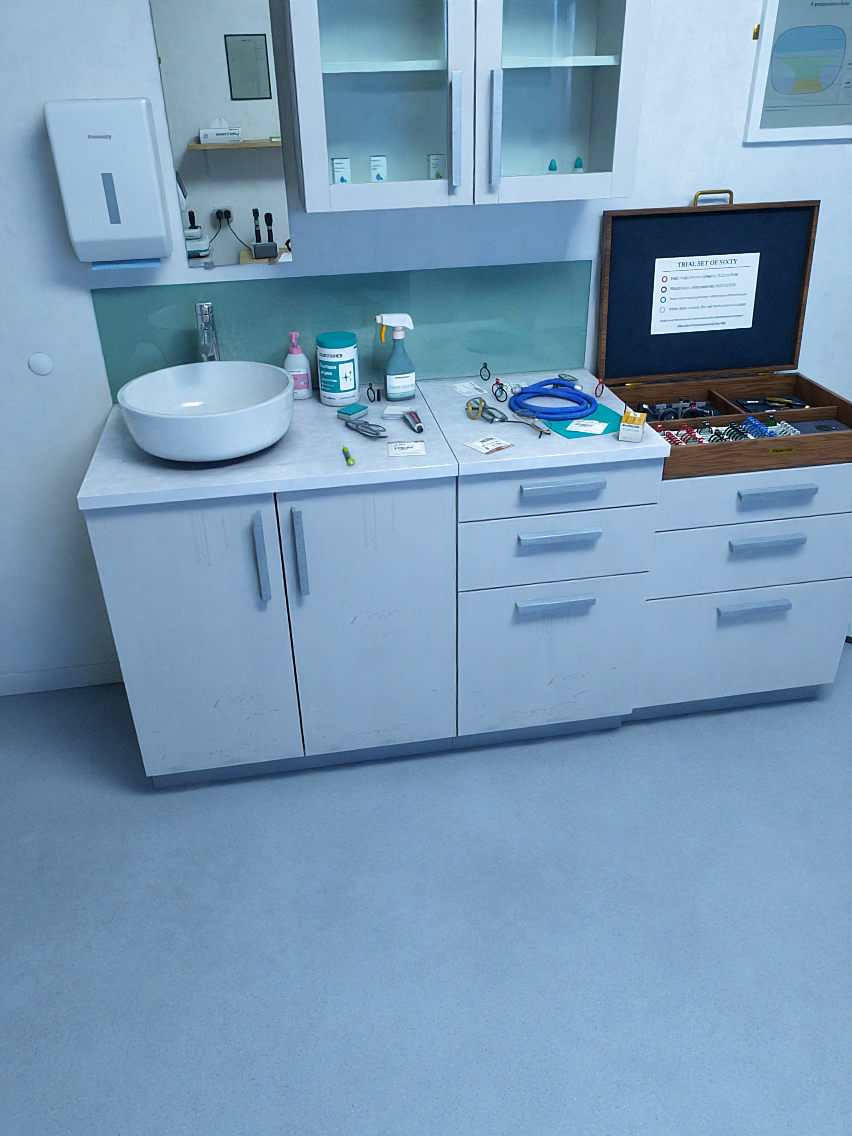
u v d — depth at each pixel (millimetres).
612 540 2135
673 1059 1693
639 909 1992
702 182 2320
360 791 2335
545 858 2125
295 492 1933
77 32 1935
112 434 2147
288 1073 1687
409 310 2358
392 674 2225
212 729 2216
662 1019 1763
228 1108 1633
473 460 1956
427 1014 1784
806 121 2284
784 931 1933
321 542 2005
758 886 2039
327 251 2249
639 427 2004
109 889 2075
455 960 1890
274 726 2244
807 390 2471
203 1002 1819
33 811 2299
